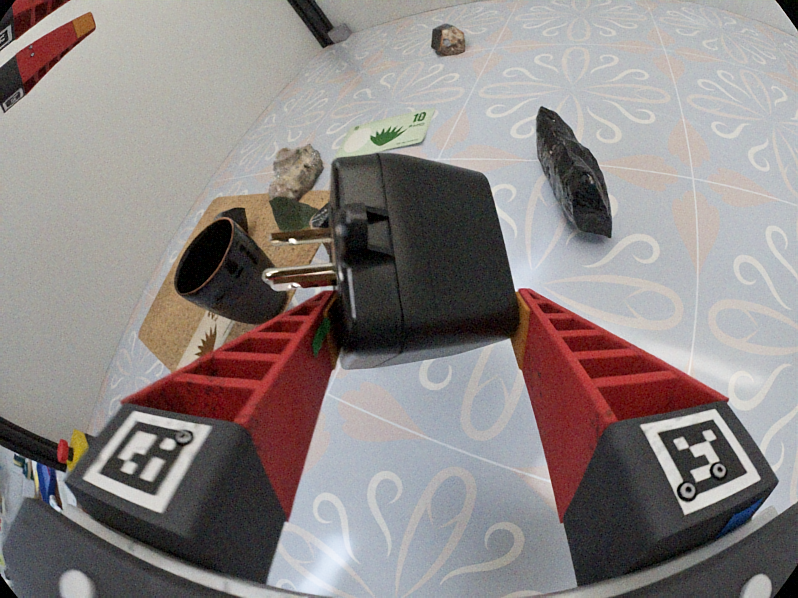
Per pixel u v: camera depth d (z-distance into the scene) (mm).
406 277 87
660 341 187
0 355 329
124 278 537
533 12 448
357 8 670
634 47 313
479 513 192
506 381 226
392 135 414
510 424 212
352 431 258
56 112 348
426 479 218
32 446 353
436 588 177
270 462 60
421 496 213
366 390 270
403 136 402
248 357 74
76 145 403
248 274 295
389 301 85
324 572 210
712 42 257
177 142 567
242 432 52
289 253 389
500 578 165
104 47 375
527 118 329
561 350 71
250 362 73
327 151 466
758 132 191
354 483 237
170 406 64
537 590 151
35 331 394
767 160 180
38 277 391
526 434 204
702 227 199
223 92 614
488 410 222
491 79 390
